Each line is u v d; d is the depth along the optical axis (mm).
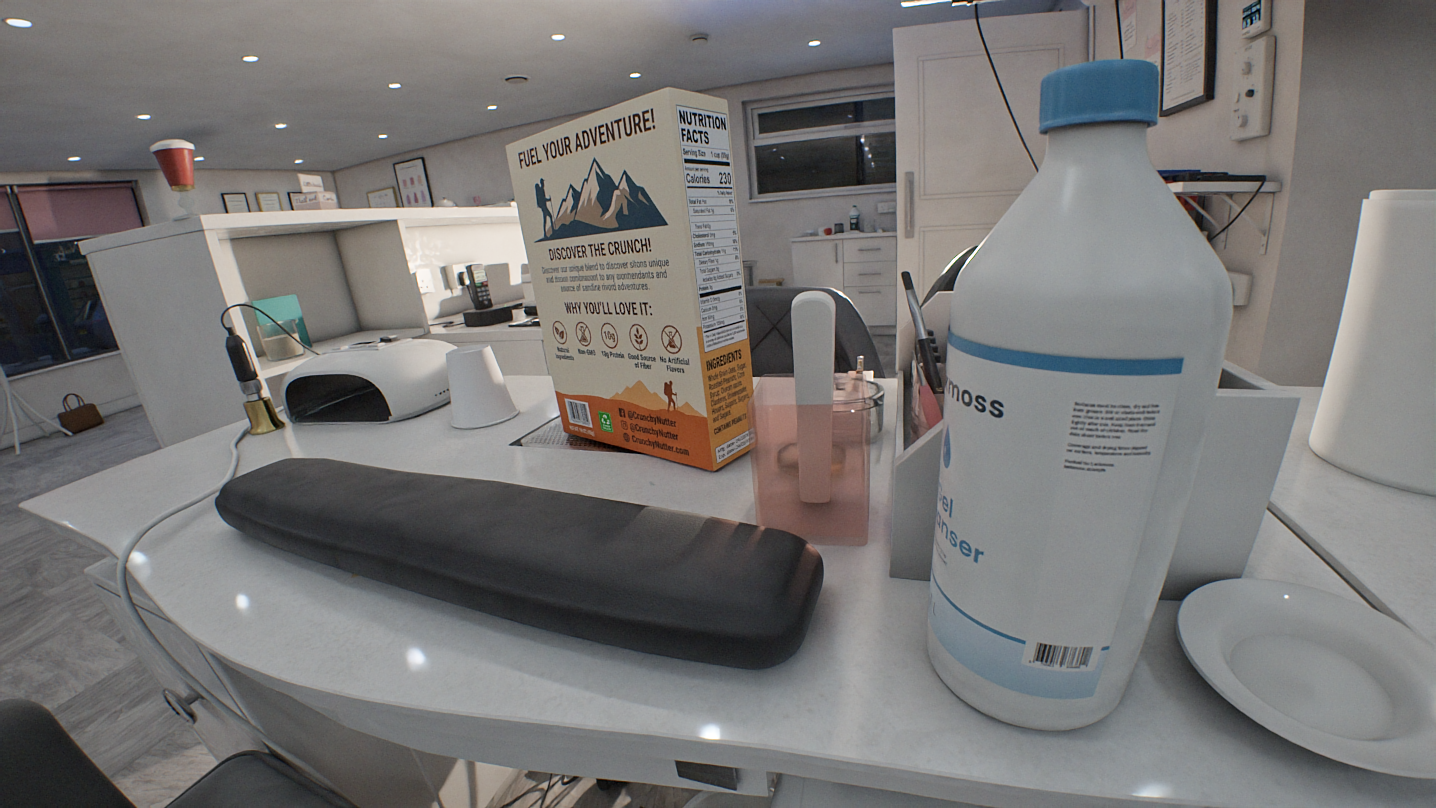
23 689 1040
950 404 179
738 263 410
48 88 2087
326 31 2306
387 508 306
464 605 268
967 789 183
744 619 215
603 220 404
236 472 507
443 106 3962
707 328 392
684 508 377
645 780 266
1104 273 128
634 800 833
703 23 2884
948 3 2723
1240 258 1270
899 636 241
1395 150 942
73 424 3427
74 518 419
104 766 857
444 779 702
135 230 850
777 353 969
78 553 1701
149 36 1903
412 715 233
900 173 2737
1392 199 278
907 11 2839
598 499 305
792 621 217
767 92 4203
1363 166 978
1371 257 297
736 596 221
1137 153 134
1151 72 125
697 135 354
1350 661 181
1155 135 1711
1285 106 1026
